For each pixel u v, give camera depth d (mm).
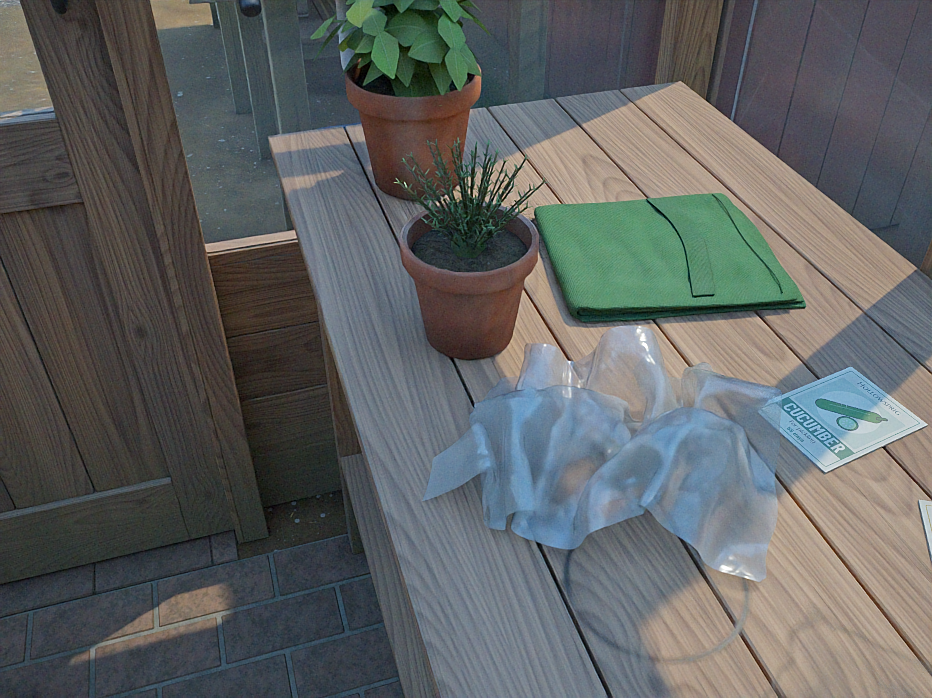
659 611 584
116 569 1569
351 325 825
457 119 951
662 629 574
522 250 754
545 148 1107
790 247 930
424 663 1146
